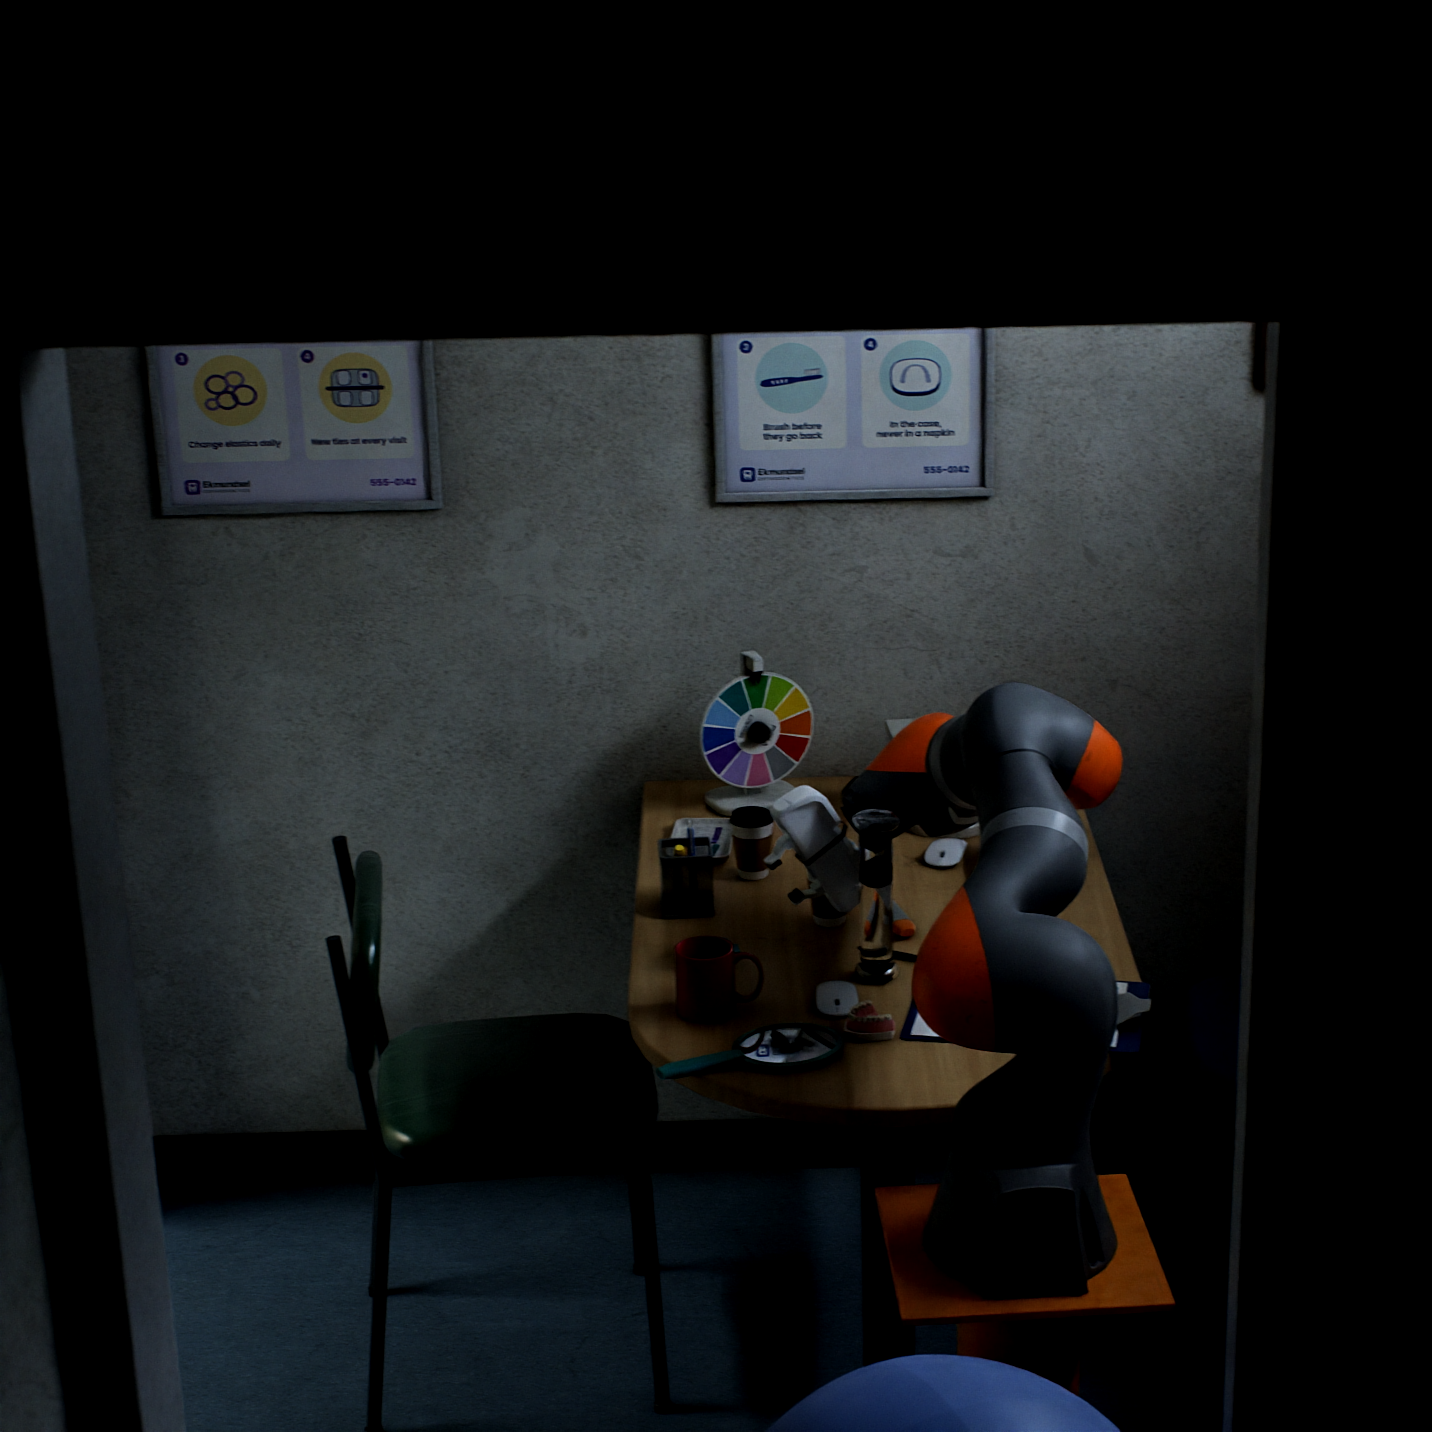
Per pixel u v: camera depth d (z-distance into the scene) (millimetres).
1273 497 2028
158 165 1788
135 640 4653
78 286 1804
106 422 4521
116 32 1758
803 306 1823
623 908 4854
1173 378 4553
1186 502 4628
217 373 4494
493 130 1787
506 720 4724
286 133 1783
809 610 4673
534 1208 4917
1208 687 4745
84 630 1989
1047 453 4591
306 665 4678
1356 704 2087
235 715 4705
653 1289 4237
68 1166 2026
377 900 4128
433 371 4506
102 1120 2014
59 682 1913
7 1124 1933
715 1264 4728
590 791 4775
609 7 1762
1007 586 4670
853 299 1823
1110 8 1772
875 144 1798
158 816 4765
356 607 4645
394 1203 4941
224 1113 4969
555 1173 4152
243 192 1795
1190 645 4717
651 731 4740
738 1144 5017
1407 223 1827
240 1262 4758
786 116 1790
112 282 1813
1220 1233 4800
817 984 3983
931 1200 3649
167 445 4533
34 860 1941
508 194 1801
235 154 1787
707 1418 4297
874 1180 4029
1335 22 1780
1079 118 1796
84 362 4486
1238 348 4539
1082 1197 3457
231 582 4623
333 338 1821
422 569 4626
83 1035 1989
